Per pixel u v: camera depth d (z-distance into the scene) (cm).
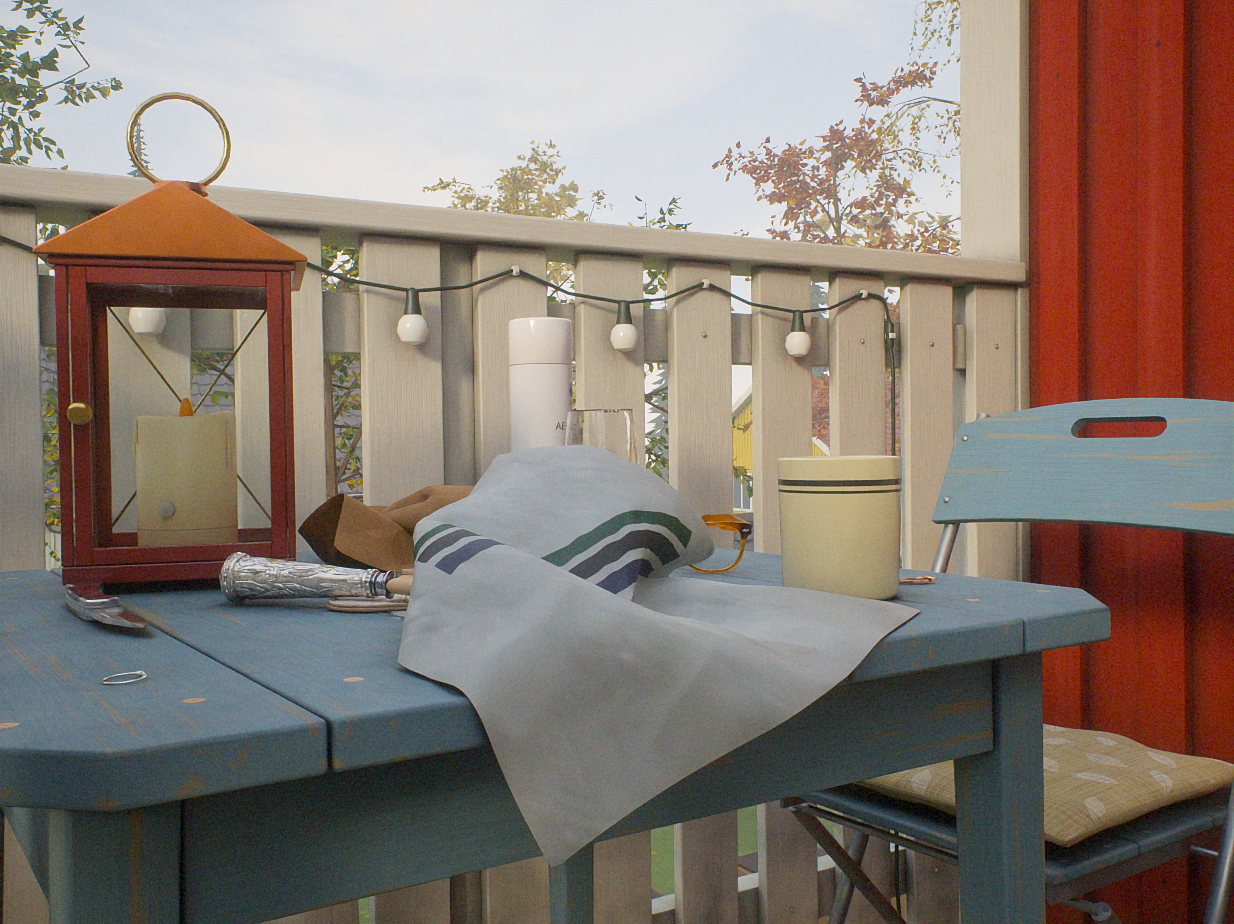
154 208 85.0
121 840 47.3
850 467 75.3
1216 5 165.8
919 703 72.9
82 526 84.8
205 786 43.8
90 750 42.4
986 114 196.6
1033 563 193.5
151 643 64.6
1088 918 185.4
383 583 75.4
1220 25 165.4
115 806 42.1
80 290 84.6
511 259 145.3
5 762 42.9
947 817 115.2
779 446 167.3
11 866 117.7
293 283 99.8
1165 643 171.7
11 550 117.4
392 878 54.1
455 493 103.0
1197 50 168.2
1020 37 191.0
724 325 162.1
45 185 116.7
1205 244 167.6
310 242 132.4
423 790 54.9
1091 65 182.6
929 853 116.5
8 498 117.2
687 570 95.9
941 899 184.6
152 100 93.0
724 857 162.9
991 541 189.8
